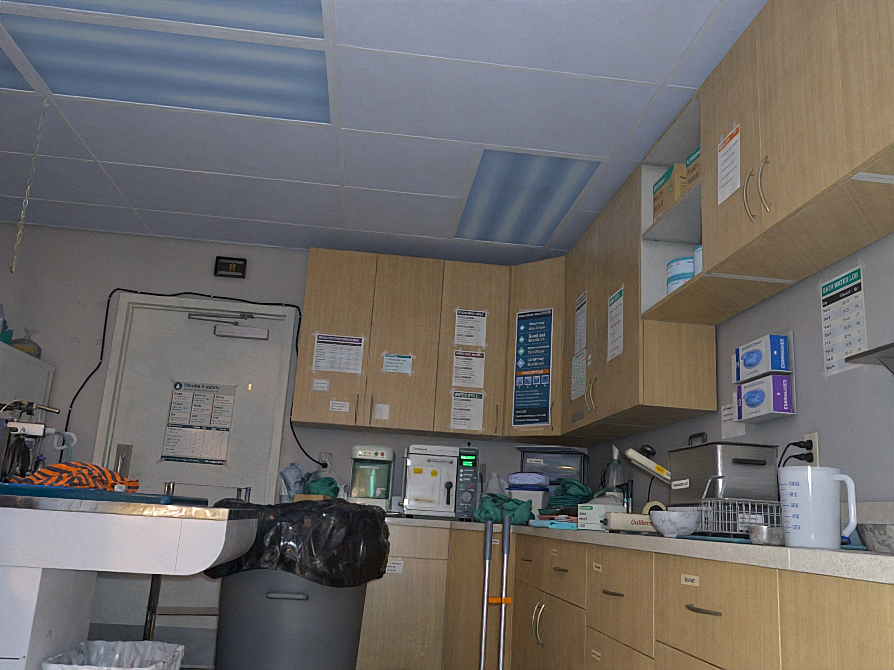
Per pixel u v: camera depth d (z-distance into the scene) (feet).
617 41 8.568
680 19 8.133
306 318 14.666
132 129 11.305
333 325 14.695
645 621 6.560
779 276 8.176
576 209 13.136
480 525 12.720
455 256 15.934
